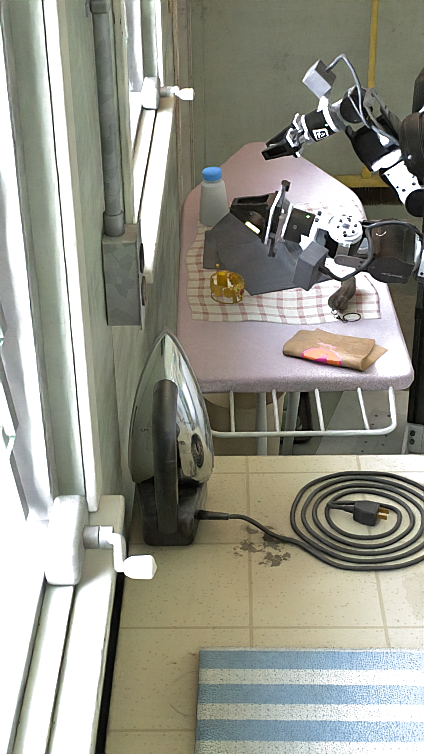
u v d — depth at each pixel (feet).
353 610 4.429
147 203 6.150
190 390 4.747
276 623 4.375
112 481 4.654
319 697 4.005
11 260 3.243
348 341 6.246
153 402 4.580
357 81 7.001
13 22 3.035
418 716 3.921
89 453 3.714
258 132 14.008
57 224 3.317
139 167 6.564
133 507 5.018
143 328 6.332
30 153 3.213
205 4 13.264
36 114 3.157
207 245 7.414
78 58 3.729
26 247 3.245
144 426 4.762
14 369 3.441
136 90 7.678
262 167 8.646
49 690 3.126
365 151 7.209
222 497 5.066
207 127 13.986
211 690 4.042
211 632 4.340
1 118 3.039
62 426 3.660
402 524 4.879
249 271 7.065
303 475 5.196
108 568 3.588
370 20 13.326
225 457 5.330
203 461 4.870
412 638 4.293
